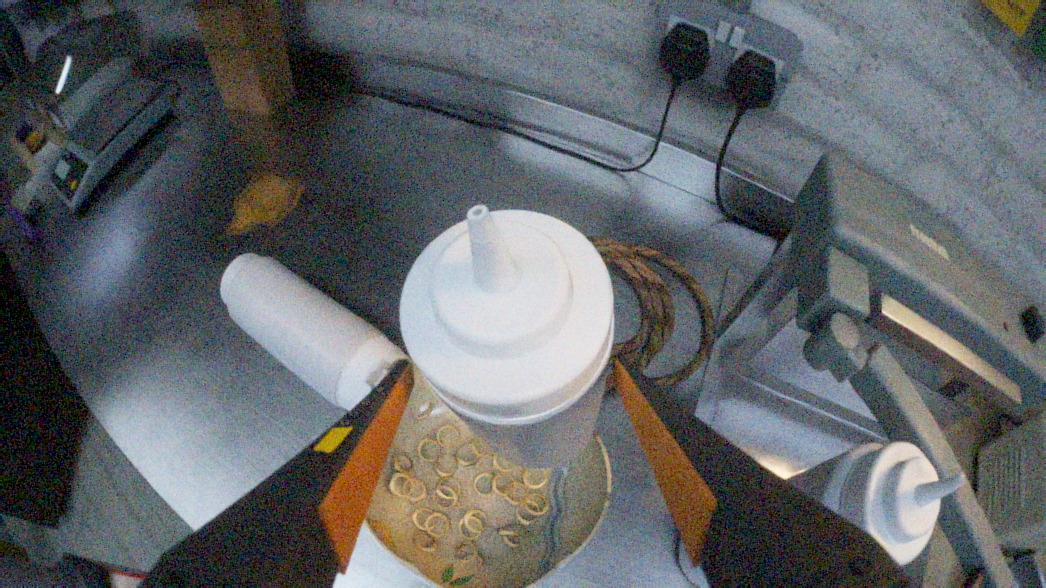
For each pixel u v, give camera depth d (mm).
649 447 112
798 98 419
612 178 575
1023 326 209
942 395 299
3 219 484
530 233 136
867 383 217
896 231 238
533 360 129
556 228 150
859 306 219
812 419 416
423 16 543
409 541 320
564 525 338
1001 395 209
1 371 602
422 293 143
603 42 479
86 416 1086
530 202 542
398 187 542
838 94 389
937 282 219
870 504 149
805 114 429
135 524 939
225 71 552
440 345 134
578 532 325
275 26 526
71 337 386
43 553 732
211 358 405
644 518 362
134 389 371
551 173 571
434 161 570
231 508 64
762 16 366
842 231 233
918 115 338
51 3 289
